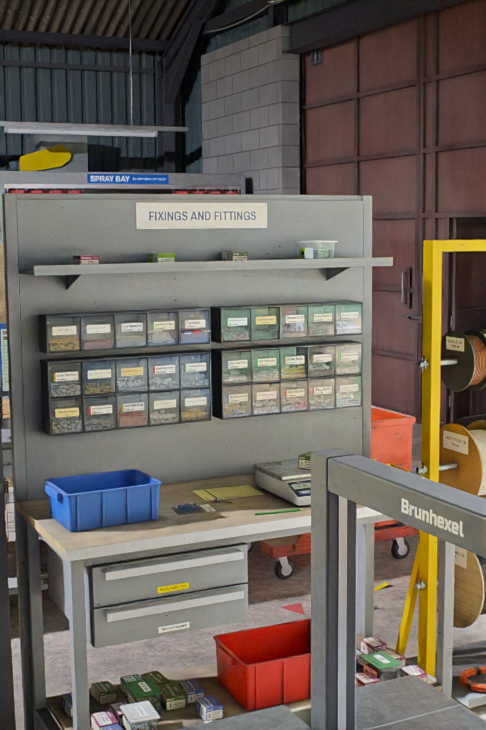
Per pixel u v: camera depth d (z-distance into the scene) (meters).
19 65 12.773
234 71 11.779
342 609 1.983
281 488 3.417
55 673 4.210
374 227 9.987
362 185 10.129
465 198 8.697
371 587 4.043
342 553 1.968
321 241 3.636
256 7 11.270
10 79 12.822
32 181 10.378
